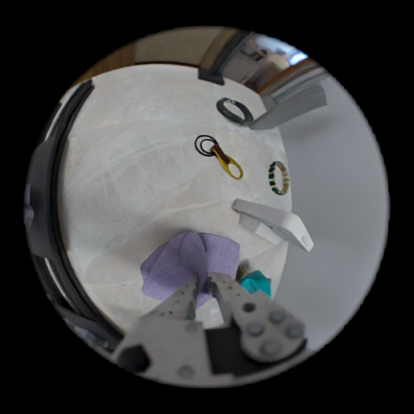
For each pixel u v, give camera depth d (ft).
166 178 0.377
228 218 0.485
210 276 0.263
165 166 0.373
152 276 0.295
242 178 0.510
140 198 0.344
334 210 0.385
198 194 0.427
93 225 0.265
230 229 0.493
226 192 0.476
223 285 0.207
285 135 0.649
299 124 0.489
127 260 0.323
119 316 0.263
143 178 0.344
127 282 0.315
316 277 0.442
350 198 0.261
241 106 0.473
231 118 0.443
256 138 0.554
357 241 0.188
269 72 2.501
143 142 0.330
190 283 0.230
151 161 0.351
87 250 0.245
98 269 0.261
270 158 0.606
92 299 0.209
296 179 0.661
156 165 0.359
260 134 0.572
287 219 0.225
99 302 0.227
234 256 0.449
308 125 0.422
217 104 0.420
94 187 0.263
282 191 0.628
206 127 0.426
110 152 0.279
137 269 0.337
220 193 0.465
